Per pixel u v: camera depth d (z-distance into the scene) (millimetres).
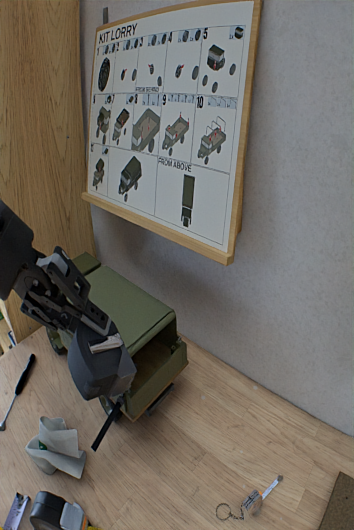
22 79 517
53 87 590
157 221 548
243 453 487
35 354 612
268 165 456
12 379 545
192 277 634
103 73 576
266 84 416
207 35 422
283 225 472
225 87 422
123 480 430
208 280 609
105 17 554
